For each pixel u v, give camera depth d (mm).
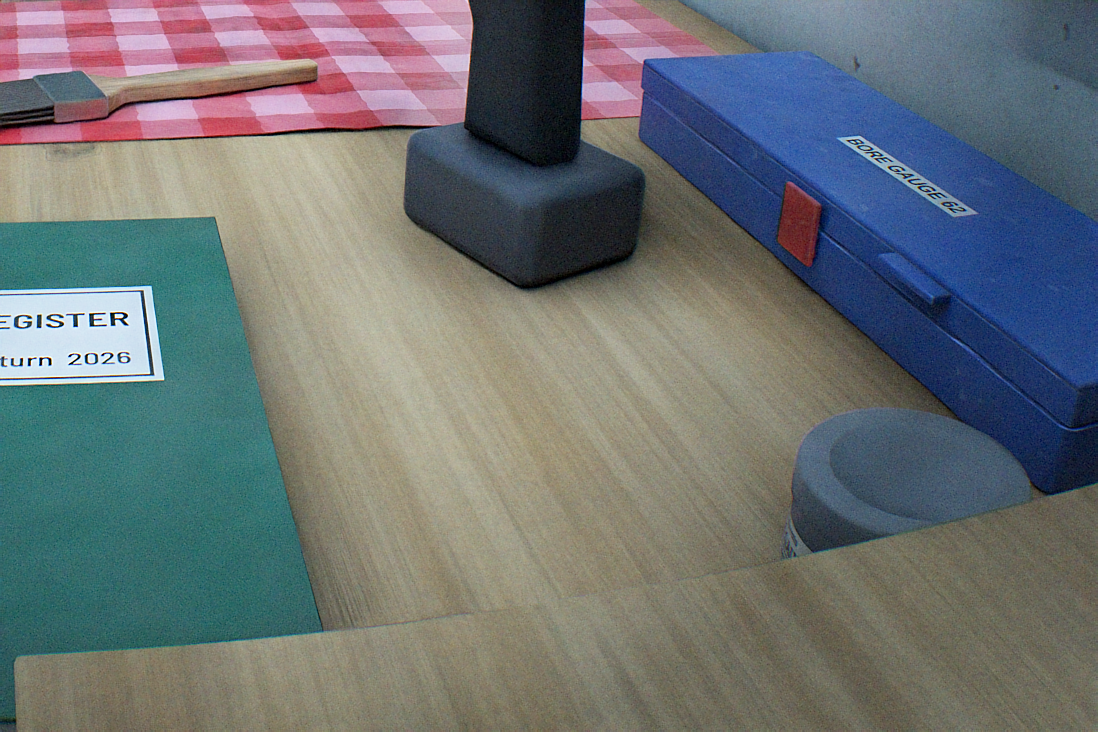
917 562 279
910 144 615
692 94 689
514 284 586
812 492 365
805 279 578
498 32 600
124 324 503
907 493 362
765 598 272
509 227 578
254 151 737
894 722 230
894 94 783
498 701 246
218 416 444
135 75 854
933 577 273
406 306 567
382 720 242
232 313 514
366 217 655
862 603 267
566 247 580
